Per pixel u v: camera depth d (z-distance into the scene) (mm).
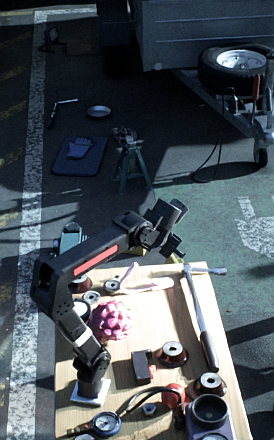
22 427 2742
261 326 3148
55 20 6114
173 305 2136
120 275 2250
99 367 1791
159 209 1733
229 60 4232
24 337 3124
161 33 4297
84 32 5886
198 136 4487
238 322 3171
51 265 1580
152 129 4571
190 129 4560
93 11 6262
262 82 3995
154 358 1969
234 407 1829
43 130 4591
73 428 1788
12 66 5384
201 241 3637
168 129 4566
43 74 5257
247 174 4127
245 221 3763
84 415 1819
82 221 3797
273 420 2745
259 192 3976
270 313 3211
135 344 2012
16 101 4924
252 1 4232
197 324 2070
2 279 3437
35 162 4280
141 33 4422
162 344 2010
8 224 3790
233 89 3902
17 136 4537
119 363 1957
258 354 3017
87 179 4121
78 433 1764
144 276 2244
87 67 5341
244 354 3018
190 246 3606
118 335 1963
